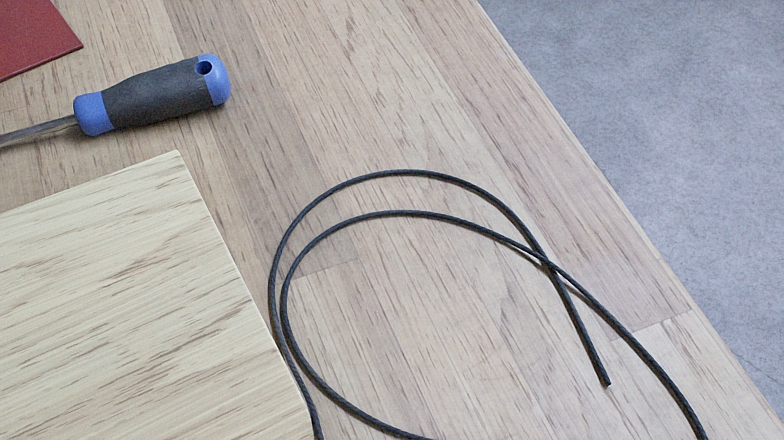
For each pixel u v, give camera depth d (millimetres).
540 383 335
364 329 348
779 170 1554
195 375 314
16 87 429
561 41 1759
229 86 415
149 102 398
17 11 461
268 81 436
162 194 366
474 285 362
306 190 392
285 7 473
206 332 325
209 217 359
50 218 357
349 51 452
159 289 337
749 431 324
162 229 355
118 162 400
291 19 467
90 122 396
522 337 347
